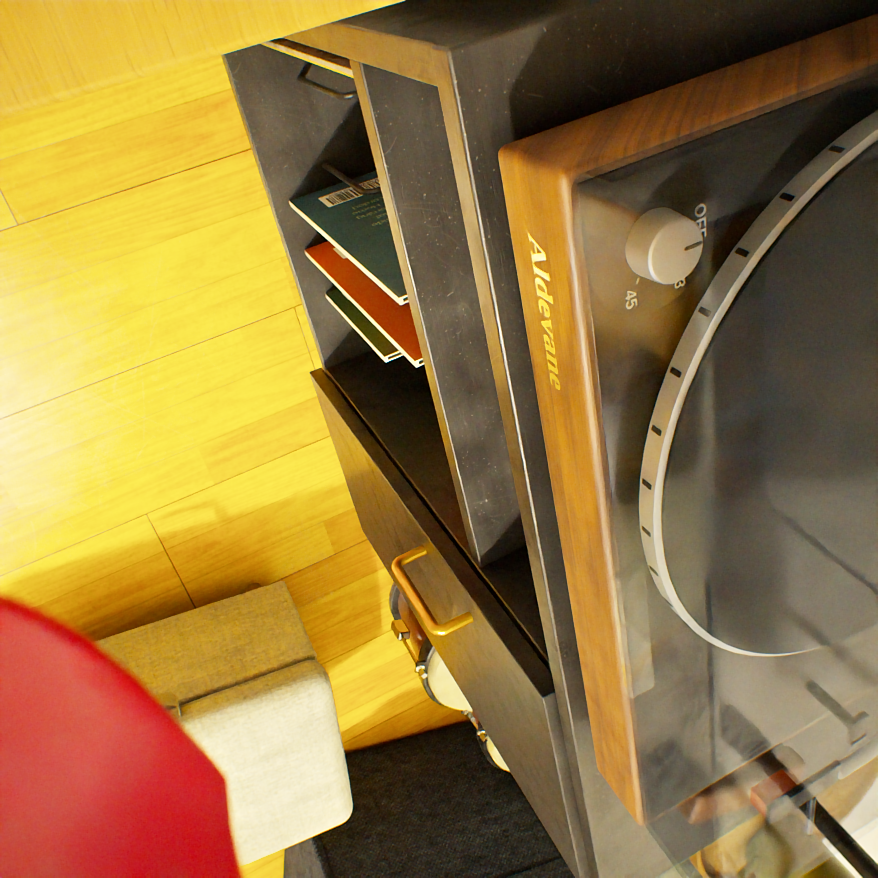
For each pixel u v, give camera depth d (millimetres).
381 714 1450
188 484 1095
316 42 504
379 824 1325
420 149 491
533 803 756
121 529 1084
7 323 915
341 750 1080
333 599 1287
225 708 972
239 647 1062
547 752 615
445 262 531
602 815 622
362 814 1338
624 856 665
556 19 331
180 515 1111
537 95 343
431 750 1470
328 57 606
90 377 979
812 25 383
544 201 306
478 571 671
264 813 1054
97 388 988
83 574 1091
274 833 1079
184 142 906
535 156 307
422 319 543
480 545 657
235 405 1072
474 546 658
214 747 970
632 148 297
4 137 836
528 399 413
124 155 888
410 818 1341
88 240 911
